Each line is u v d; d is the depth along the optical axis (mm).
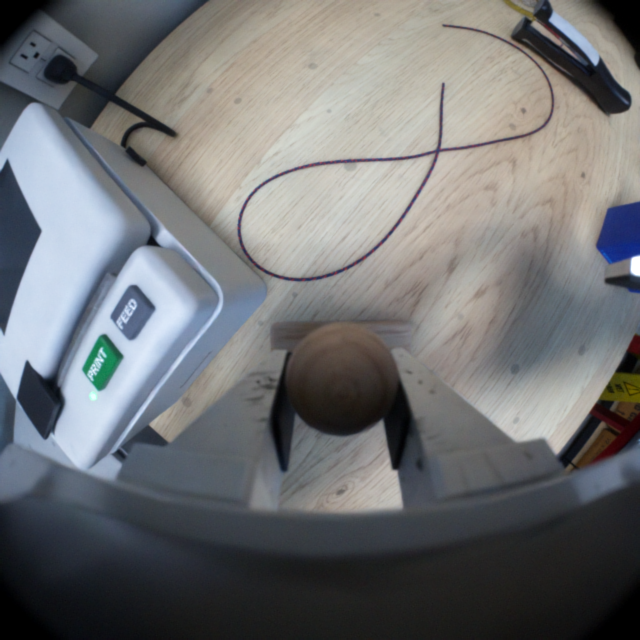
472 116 220
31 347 113
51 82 133
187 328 124
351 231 243
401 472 75
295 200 242
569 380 248
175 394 221
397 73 218
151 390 149
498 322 246
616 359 241
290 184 240
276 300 254
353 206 240
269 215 245
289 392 75
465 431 60
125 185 139
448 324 249
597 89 171
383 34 210
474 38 201
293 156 236
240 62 223
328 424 71
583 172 216
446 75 214
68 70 124
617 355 240
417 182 234
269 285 253
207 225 248
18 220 103
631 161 203
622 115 192
